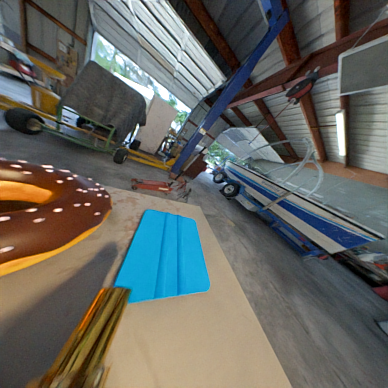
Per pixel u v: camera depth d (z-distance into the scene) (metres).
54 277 0.060
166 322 0.067
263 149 6.106
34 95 1.734
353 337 1.076
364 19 1.465
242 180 3.332
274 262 1.548
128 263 0.080
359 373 0.802
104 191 0.094
